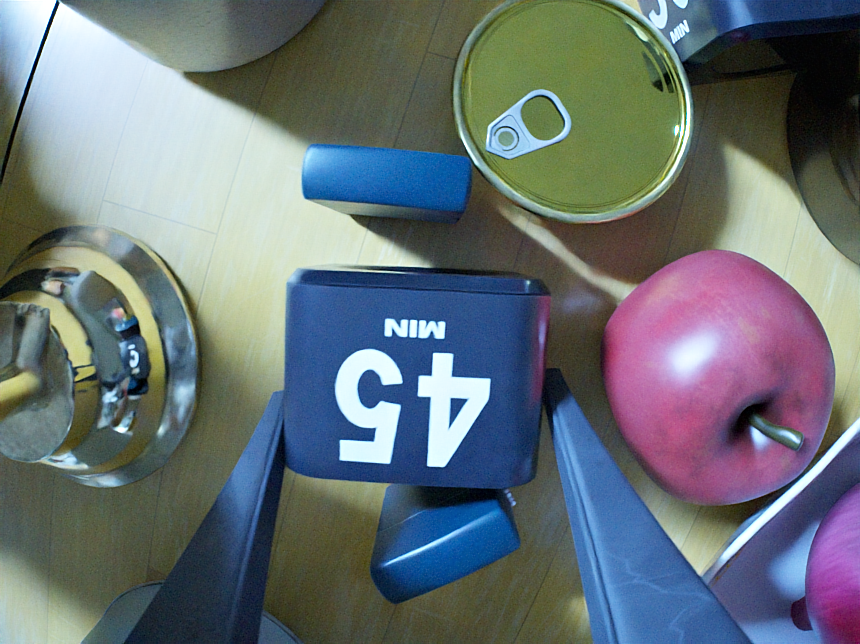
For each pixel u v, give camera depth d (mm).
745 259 136
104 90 177
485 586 196
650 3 154
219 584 101
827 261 180
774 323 121
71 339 149
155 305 176
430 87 177
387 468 129
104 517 197
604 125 153
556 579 196
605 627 89
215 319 187
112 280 167
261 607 109
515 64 151
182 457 193
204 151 180
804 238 179
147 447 182
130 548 198
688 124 151
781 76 172
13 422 147
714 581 179
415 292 124
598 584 95
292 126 179
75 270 162
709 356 124
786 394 124
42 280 157
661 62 150
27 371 137
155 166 181
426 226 182
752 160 177
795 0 113
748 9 115
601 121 153
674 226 180
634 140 153
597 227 181
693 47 139
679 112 152
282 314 186
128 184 182
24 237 184
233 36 145
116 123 179
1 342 144
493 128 153
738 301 125
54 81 177
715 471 131
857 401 186
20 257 178
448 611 198
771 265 181
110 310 162
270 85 177
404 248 183
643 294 146
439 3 173
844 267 180
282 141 179
